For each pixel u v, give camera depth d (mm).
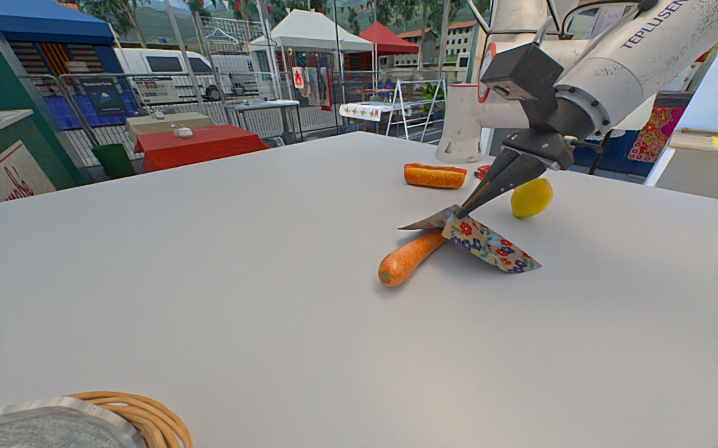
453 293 323
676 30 231
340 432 200
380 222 480
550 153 264
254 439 197
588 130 275
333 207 537
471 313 296
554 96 271
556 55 332
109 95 3138
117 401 154
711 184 1665
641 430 198
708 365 240
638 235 429
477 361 247
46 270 375
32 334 281
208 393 226
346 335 274
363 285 338
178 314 301
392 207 533
